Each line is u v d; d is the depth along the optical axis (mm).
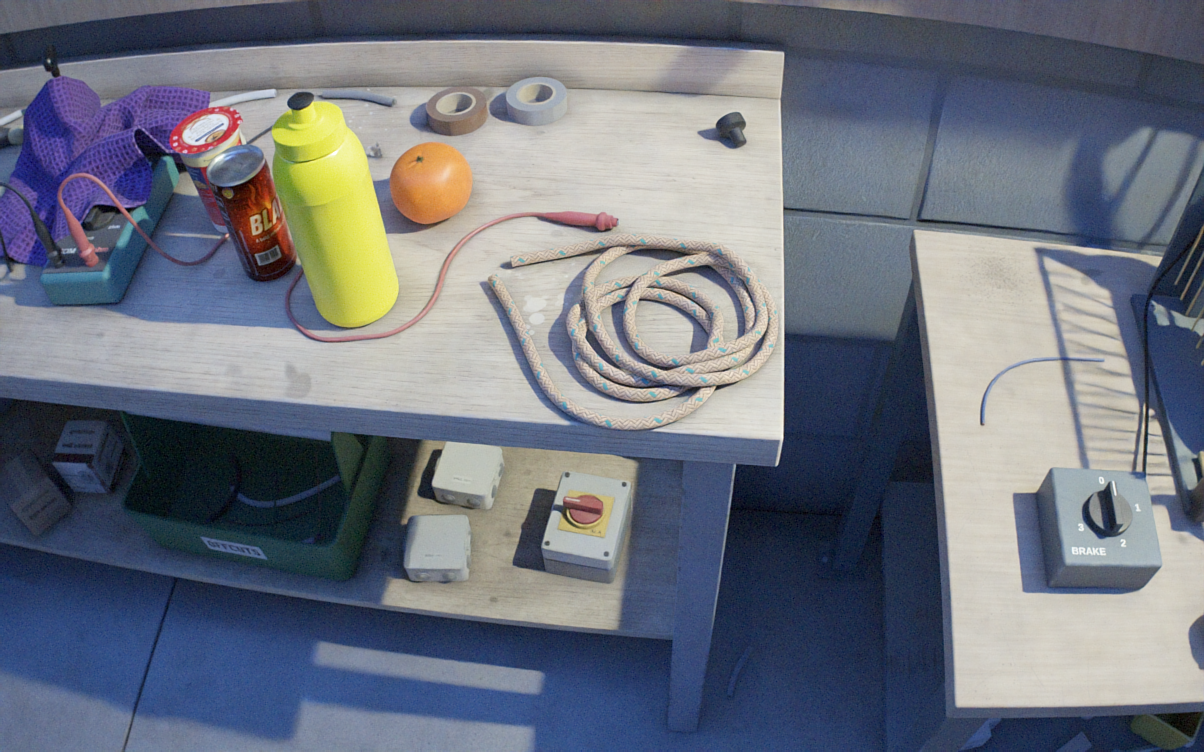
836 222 1151
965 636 761
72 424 1469
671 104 999
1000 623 766
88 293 834
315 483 1488
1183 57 843
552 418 754
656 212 894
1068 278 1010
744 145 953
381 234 774
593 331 793
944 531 830
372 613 1570
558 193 915
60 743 1404
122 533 1440
